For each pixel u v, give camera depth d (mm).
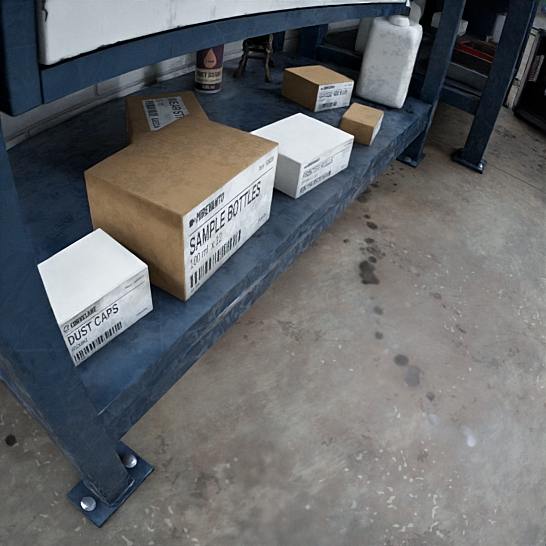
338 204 765
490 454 606
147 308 477
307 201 684
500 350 772
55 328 276
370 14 483
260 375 676
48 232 557
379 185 1145
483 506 539
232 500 522
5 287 221
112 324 436
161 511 493
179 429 588
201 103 925
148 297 468
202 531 483
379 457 594
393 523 517
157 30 227
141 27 215
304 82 939
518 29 995
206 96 959
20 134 770
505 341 791
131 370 425
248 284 584
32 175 655
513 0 950
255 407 633
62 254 434
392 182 1168
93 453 390
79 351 409
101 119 827
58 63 186
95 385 404
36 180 645
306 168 659
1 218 199
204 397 633
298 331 751
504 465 592
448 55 1034
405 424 639
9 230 208
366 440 613
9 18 144
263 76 1109
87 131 784
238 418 616
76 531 445
